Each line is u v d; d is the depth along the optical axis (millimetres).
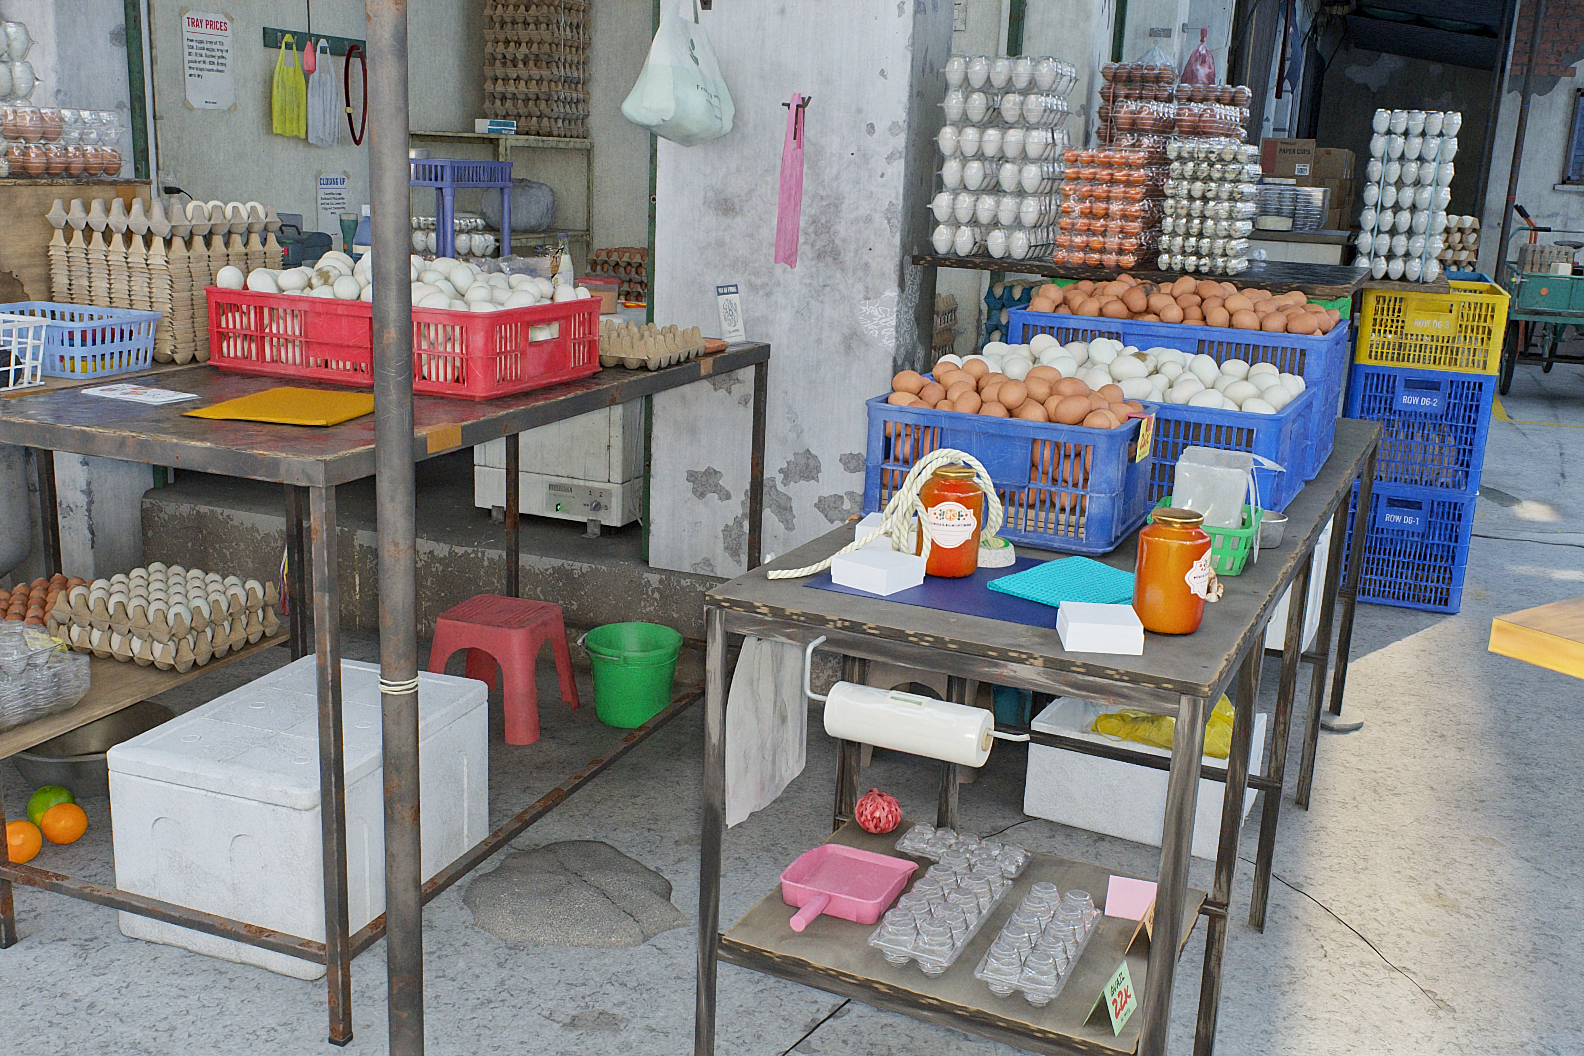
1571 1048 2420
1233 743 2176
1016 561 2160
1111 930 2108
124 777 2468
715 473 3719
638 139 5904
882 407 2282
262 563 4261
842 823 2480
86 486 4186
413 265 2709
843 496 3611
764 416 3553
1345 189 14593
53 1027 2287
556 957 2549
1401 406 4731
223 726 2600
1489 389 4632
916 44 3354
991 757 3490
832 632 1869
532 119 5697
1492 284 5064
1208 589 2011
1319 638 3218
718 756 1983
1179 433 2432
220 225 2846
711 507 3743
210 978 2438
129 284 2780
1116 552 2241
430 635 4105
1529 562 5529
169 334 2770
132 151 4180
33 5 3895
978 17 5347
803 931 2066
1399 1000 2537
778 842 3011
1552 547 5776
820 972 1986
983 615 1896
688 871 2873
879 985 1949
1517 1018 2499
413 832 2039
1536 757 3645
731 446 3688
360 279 2675
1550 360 9765
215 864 2445
